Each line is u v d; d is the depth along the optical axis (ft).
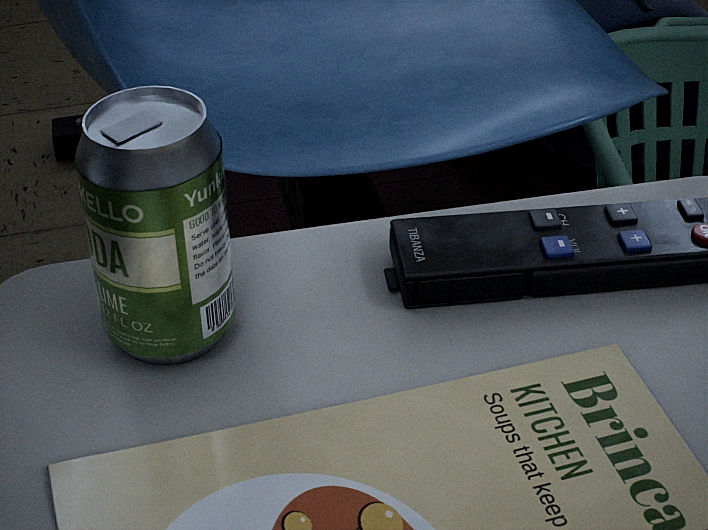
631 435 1.676
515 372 1.785
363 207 2.588
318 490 1.599
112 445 1.684
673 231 1.973
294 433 1.685
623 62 2.572
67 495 1.586
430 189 4.866
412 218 2.003
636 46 4.208
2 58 5.852
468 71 2.579
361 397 1.765
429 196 4.825
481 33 2.726
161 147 1.577
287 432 1.687
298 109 2.515
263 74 2.698
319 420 1.706
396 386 1.784
